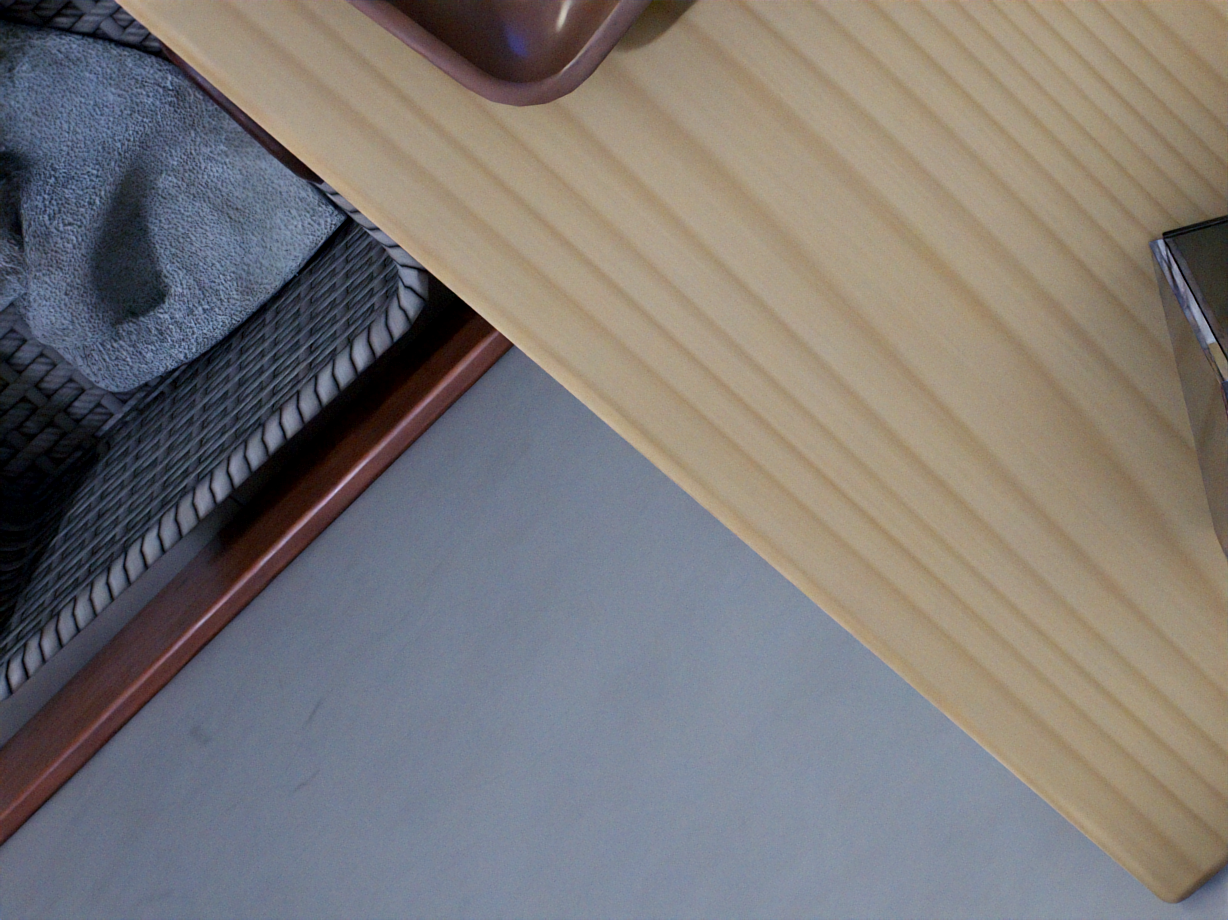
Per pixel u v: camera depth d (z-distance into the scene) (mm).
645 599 1078
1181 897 667
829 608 629
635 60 575
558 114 578
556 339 597
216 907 1207
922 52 580
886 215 593
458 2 558
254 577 1497
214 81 570
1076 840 732
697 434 608
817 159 587
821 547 622
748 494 615
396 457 1479
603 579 1127
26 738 1609
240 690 1406
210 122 1500
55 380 1553
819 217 592
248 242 1522
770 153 585
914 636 632
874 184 590
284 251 1511
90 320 1482
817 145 586
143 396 1561
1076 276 603
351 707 1256
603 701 1039
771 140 584
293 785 1242
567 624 1123
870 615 629
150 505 1428
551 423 1323
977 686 639
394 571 1349
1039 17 580
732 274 595
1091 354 610
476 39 559
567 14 560
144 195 1506
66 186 1480
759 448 611
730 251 593
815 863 830
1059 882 724
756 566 1018
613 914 909
